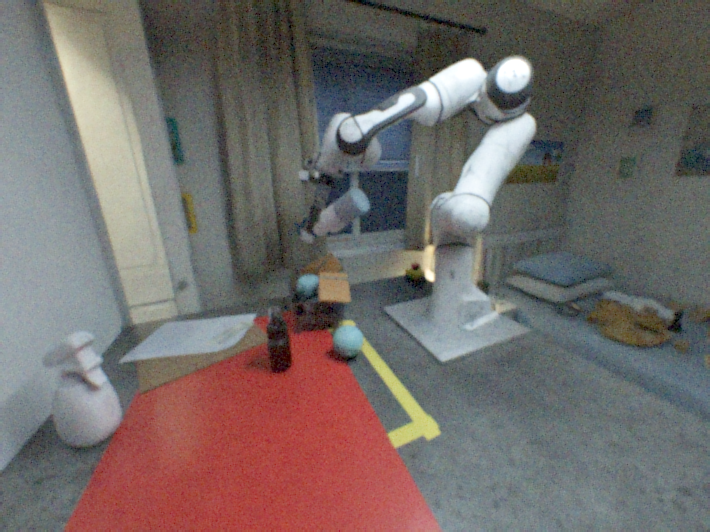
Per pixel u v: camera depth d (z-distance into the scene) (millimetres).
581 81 2029
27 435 494
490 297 1795
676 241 1736
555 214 2255
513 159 691
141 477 422
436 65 1405
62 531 361
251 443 472
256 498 389
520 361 665
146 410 549
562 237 2309
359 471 421
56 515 379
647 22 1732
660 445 451
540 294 1786
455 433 482
